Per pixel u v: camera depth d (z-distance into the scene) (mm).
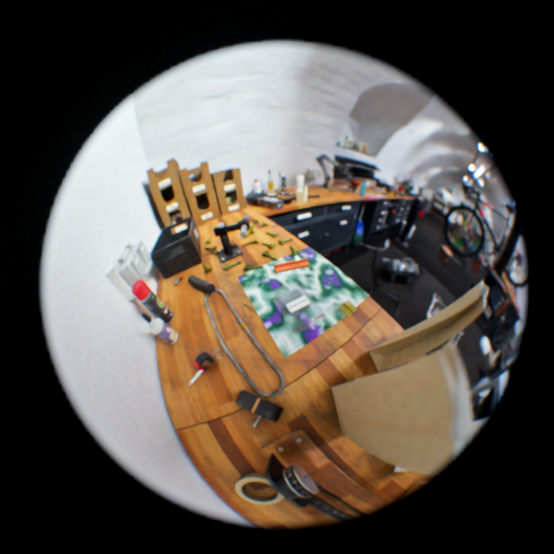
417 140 1043
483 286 73
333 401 241
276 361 313
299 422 215
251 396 231
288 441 175
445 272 1661
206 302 424
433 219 4092
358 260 1842
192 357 311
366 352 310
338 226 1473
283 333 361
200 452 140
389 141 1263
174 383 255
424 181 3419
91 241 133
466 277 1554
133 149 264
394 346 230
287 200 988
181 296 452
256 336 358
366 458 123
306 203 1040
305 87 427
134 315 294
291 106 646
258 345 333
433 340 141
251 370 299
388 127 1037
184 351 320
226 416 220
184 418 196
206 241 666
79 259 88
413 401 55
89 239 123
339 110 732
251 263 552
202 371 289
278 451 159
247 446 173
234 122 661
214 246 625
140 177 444
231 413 238
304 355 321
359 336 341
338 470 109
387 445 58
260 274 507
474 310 71
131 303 297
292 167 1410
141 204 484
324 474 107
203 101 334
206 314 403
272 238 671
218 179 754
